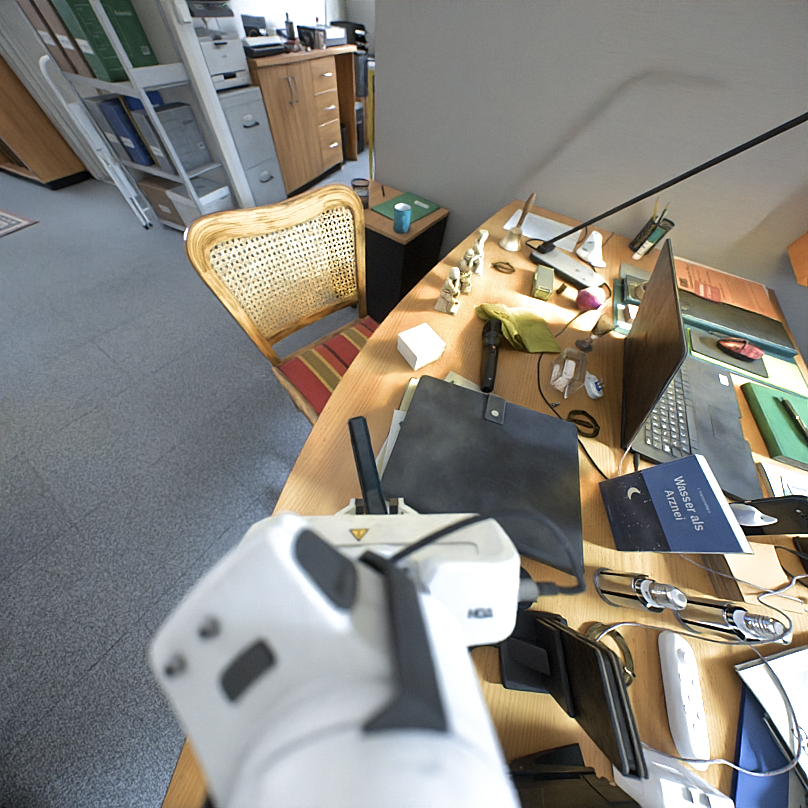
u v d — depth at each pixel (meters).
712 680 0.350
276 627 0.080
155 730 0.756
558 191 1.069
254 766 0.067
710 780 0.303
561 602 0.384
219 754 0.078
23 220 2.035
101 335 1.502
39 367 1.362
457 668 0.089
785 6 0.614
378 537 0.182
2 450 1.132
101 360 1.412
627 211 0.992
